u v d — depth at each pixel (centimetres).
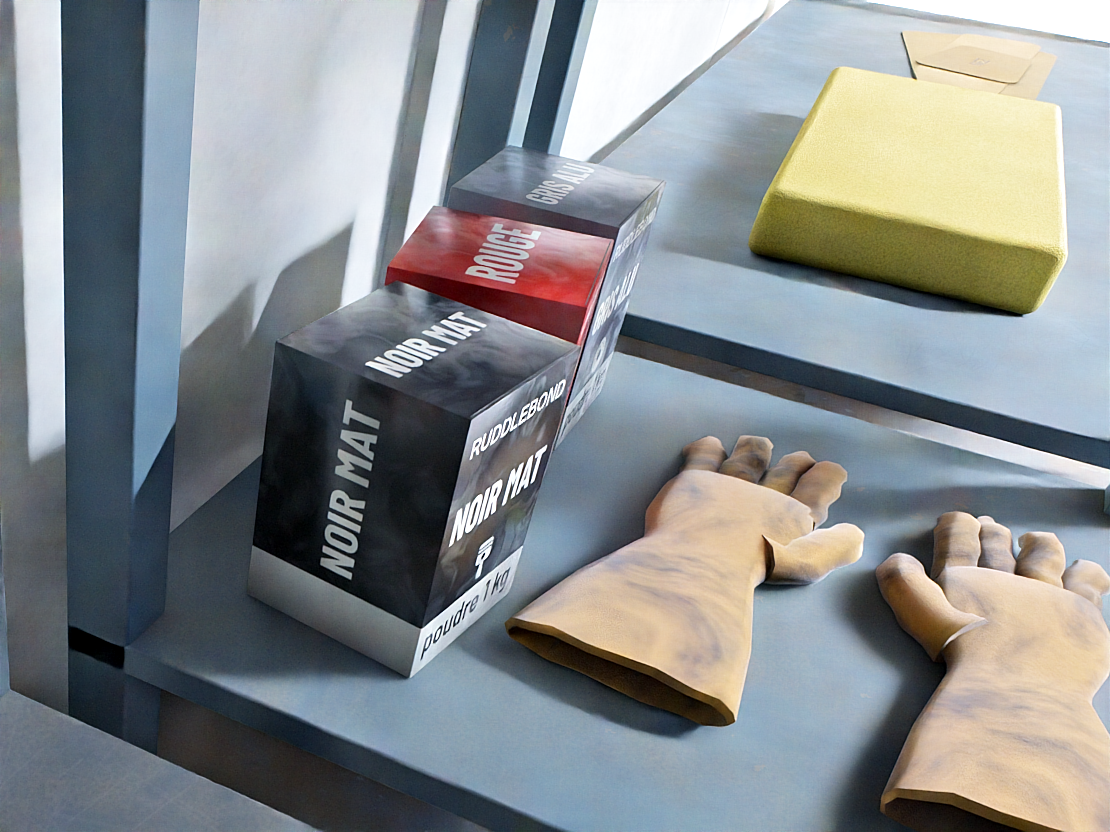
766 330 100.8
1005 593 69.6
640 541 72.2
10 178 52.8
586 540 75.5
